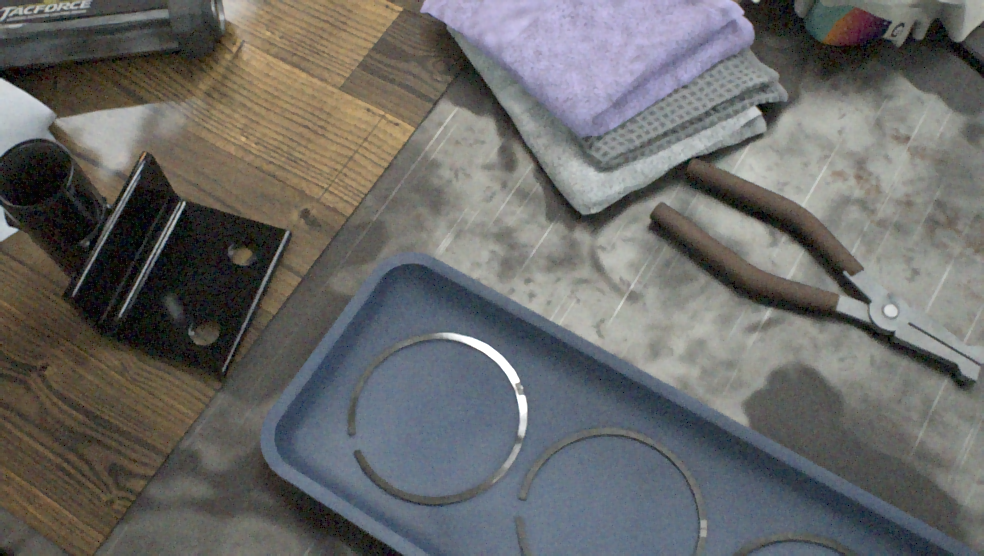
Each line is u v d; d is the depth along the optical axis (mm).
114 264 544
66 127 623
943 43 616
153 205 565
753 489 506
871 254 561
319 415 534
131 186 541
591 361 525
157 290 565
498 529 505
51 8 612
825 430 521
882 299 539
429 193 592
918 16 589
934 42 617
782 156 589
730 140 587
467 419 529
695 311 552
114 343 561
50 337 565
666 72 578
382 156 602
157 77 635
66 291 517
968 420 519
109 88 634
